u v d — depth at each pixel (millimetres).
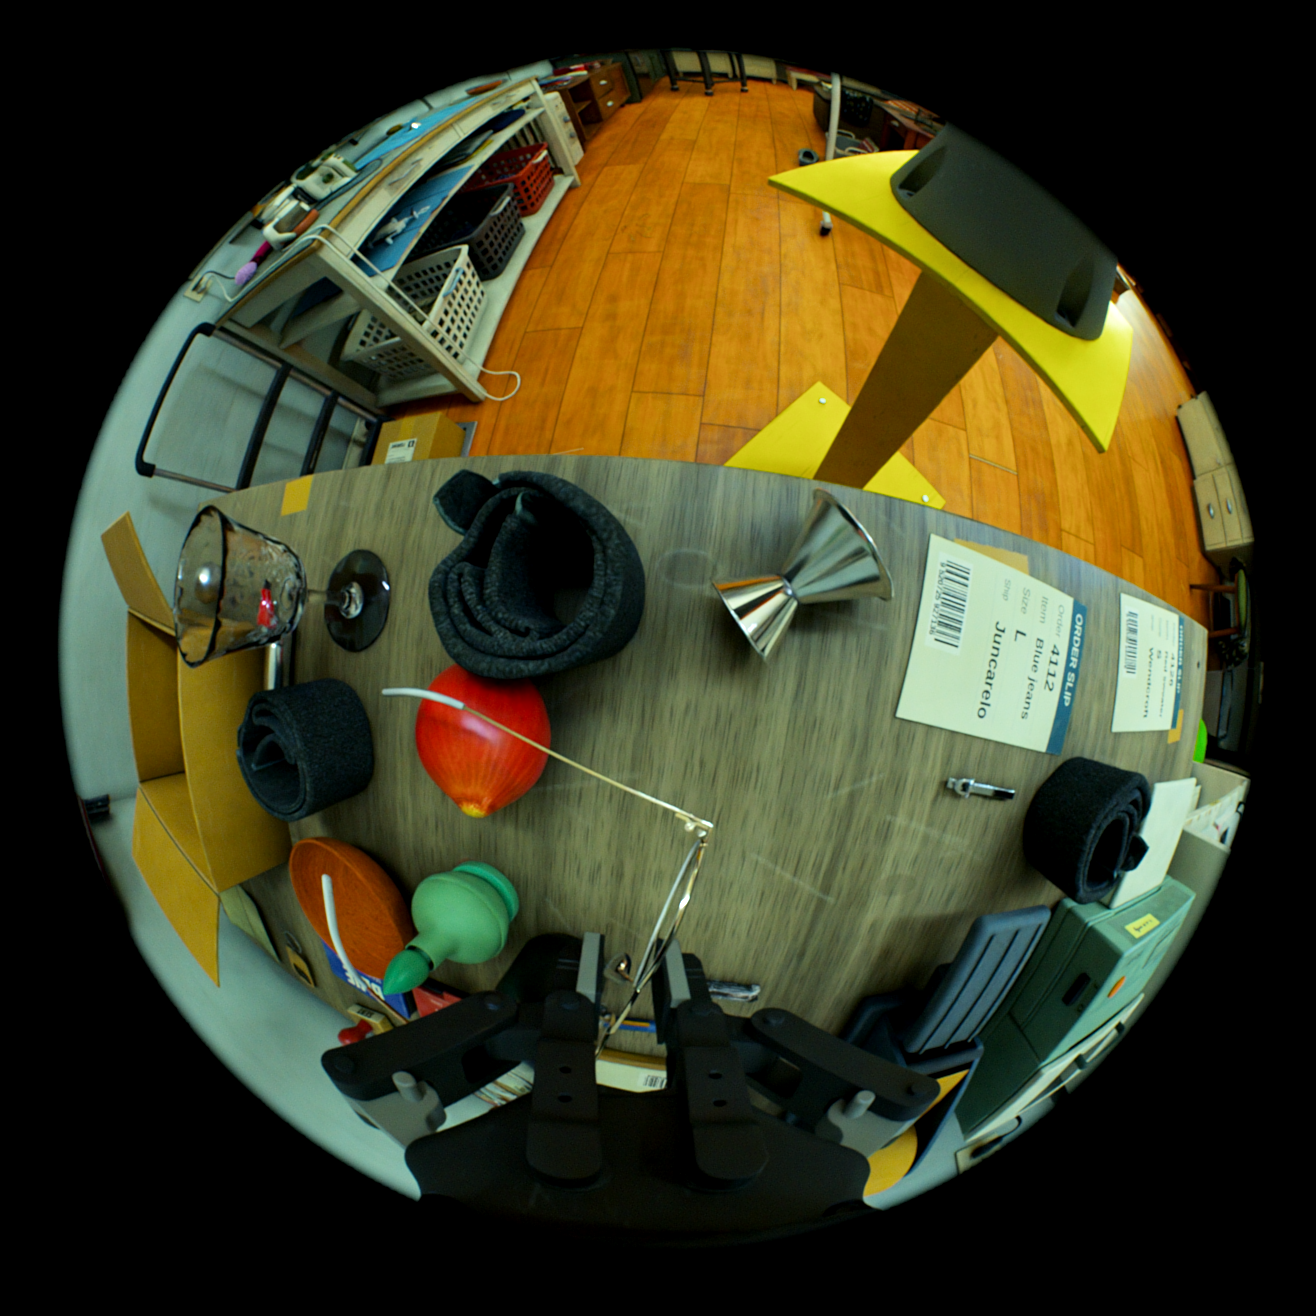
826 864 241
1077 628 215
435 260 858
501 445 1177
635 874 254
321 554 279
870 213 189
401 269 855
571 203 1144
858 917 239
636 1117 51
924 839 234
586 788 257
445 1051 59
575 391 1150
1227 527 481
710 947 250
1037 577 221
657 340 1121
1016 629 223
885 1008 217
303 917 299
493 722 138
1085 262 83
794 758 243
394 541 269
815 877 242
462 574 188
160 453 406
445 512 184
